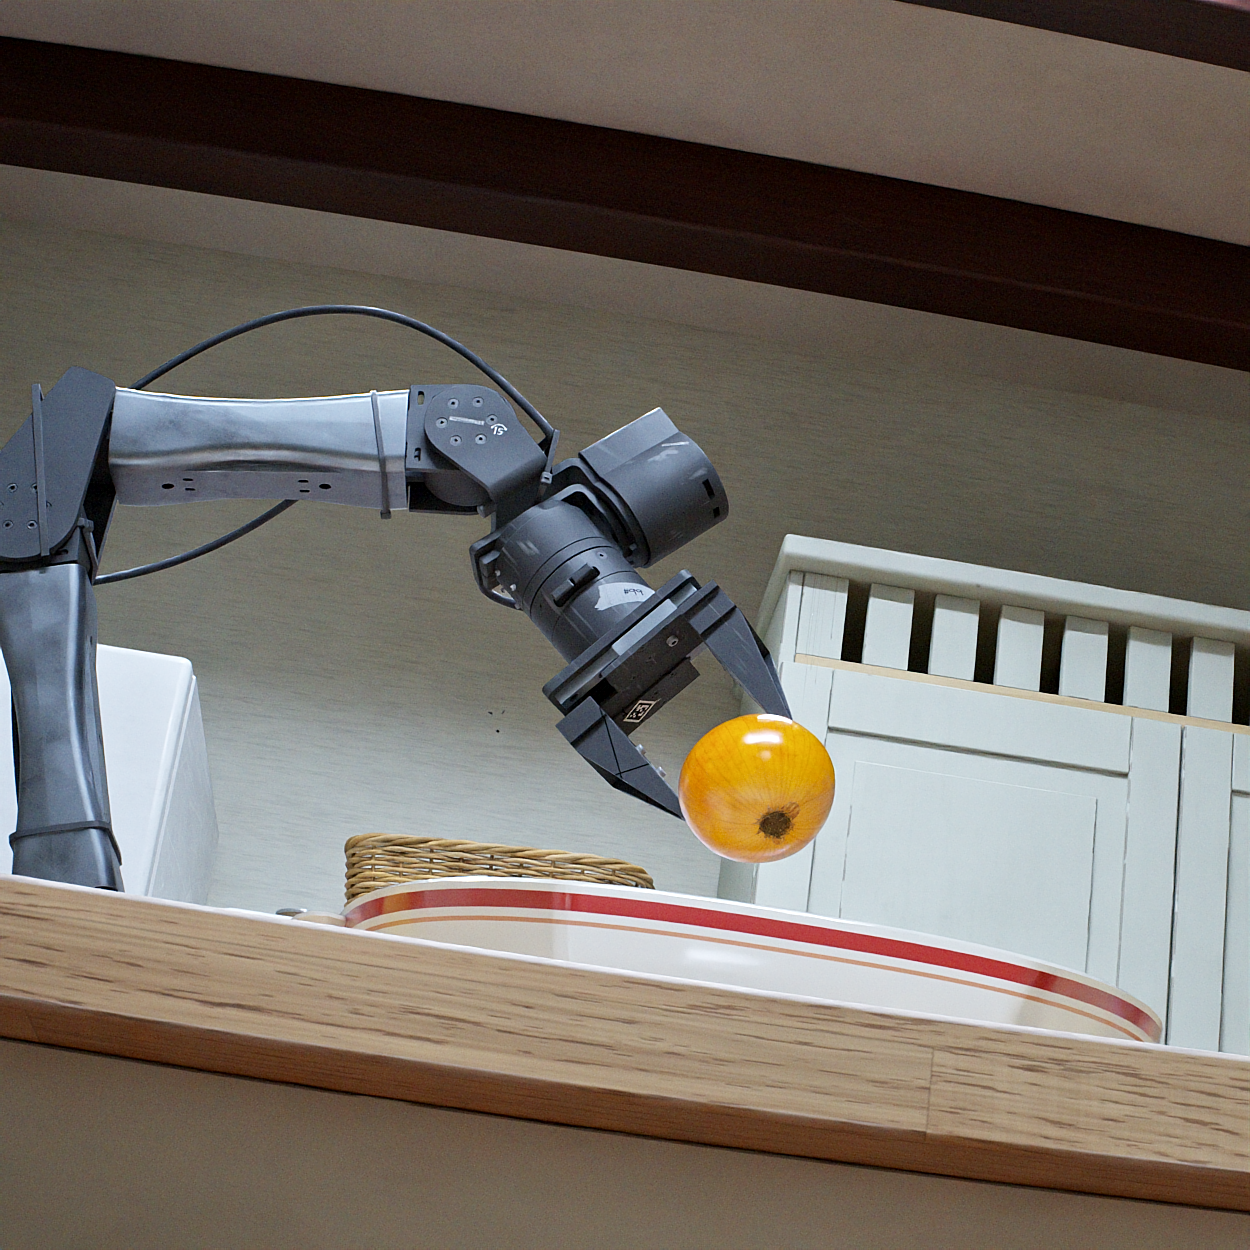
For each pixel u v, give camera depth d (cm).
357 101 353.7
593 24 338.7
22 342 384.5
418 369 396.6
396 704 374.9
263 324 148.5
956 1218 77.6
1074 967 327.7
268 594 377.2
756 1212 76.4
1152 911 332.5
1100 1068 76.1
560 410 398.8
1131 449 417.2
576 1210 75.3
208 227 391.6
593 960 85.1
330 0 336.7
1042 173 363.1
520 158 355.3
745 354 409.4
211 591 375.5
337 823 366.1
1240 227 371.1
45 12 341.6
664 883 372.9
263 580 377.9
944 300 369.6
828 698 334.7
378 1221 73.9
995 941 326.8
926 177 366.5
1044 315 371.0
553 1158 75.8
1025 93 345.9
